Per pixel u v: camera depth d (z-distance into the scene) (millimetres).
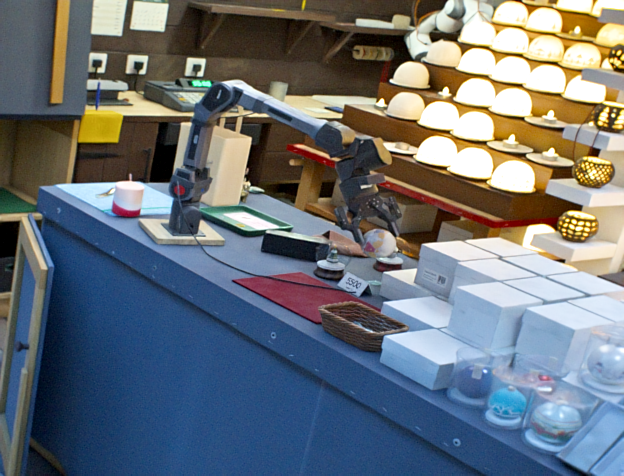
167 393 2607
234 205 2983
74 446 2919
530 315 2067
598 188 2530
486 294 2119
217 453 2466
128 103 4248
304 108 4777
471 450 1892
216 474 2476
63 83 3827
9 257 4041
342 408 2148
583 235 2544
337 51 5150
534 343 2068
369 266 2690
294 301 2349
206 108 2550
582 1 3461
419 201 3208
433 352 2039
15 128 4281
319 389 2198
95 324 2809
